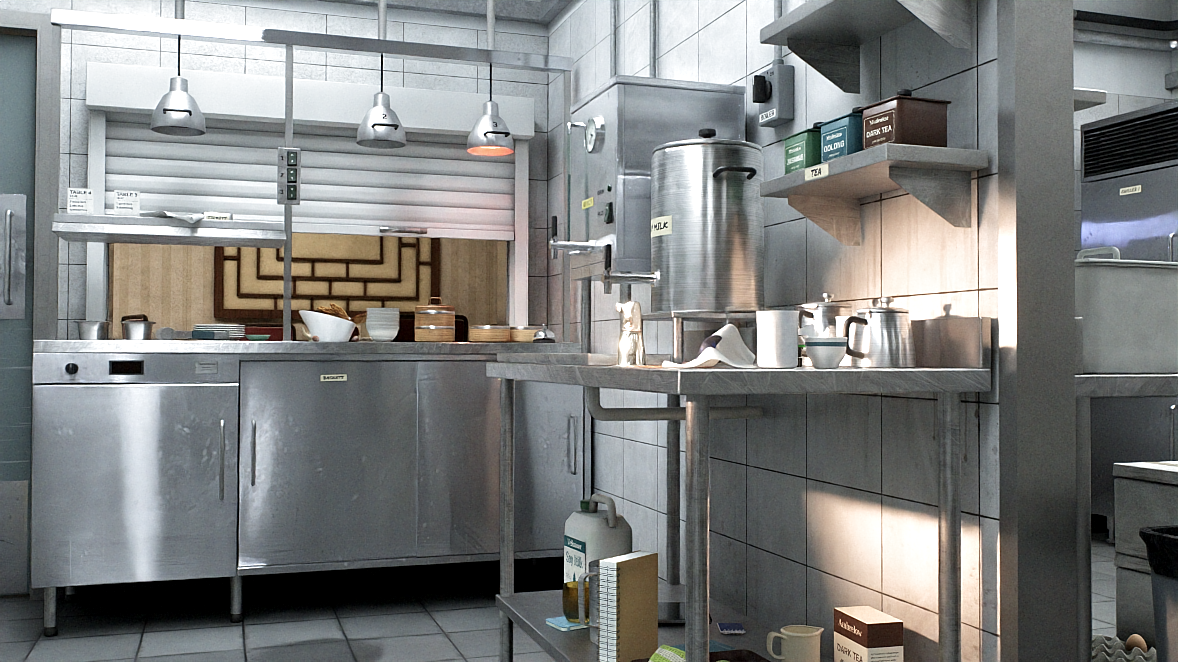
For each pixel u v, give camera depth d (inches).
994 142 74.46
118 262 286.66
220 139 159.00
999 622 73.53
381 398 144.10
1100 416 198.07
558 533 150.98
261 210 159.33
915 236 82.86
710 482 117.14
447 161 169.61
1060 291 73.34
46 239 152.98
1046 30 73.36
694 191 90.66
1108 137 197.54
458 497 146.54
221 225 139.70
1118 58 215.63
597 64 154.00
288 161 146.59
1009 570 72.53
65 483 130.95
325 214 162.32
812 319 84.12
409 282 310.82
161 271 290.03
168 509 134.62
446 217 168.13
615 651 87.11
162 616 142.68
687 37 124.10
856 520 90.18
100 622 139.42
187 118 141.68
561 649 92.86
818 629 89.26
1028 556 72.09
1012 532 72.29
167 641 130.38
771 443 104.24
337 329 148.87
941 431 74.13
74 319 154.09
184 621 140.07
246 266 296.57
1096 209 199.50
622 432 142.98
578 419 152.22
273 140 161.40
